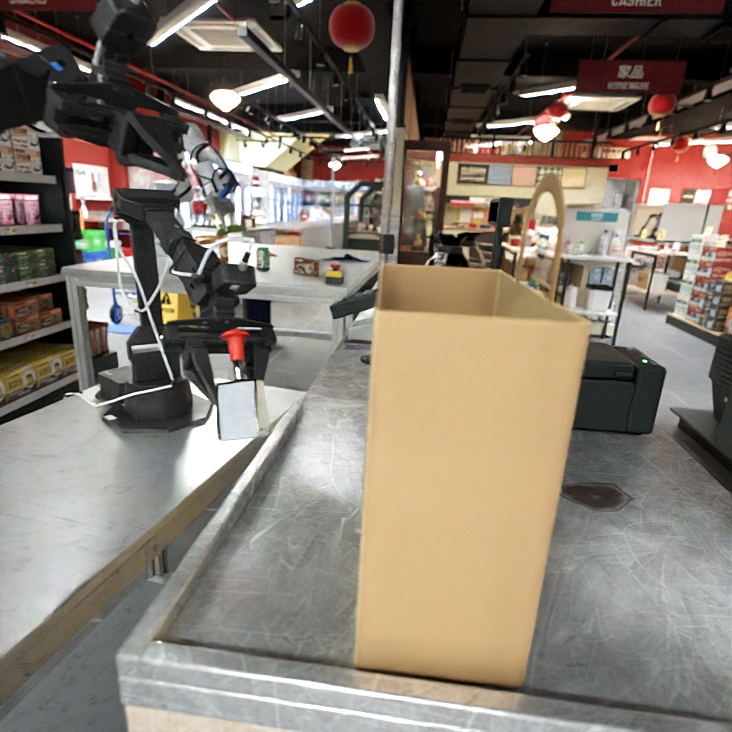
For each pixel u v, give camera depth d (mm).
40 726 972
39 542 668
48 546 661
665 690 415
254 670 390
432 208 7177
